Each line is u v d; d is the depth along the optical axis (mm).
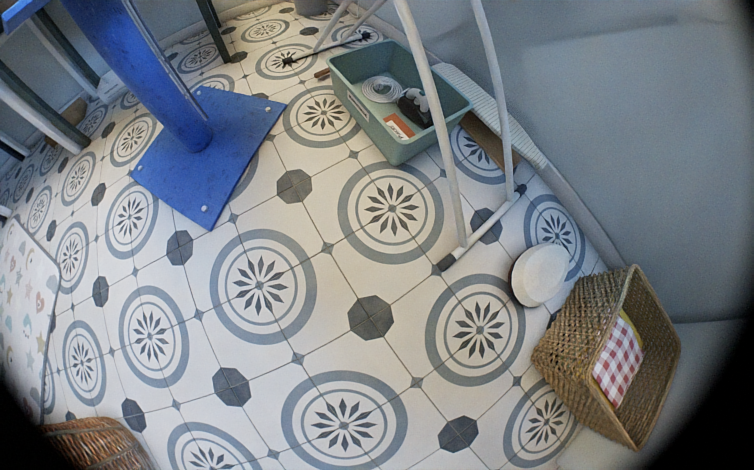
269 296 450
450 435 273
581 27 335
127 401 224
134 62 327
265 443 253
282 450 248
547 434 224
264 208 563
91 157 617
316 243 523
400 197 593
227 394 309
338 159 648
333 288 469
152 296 404
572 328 318
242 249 503
